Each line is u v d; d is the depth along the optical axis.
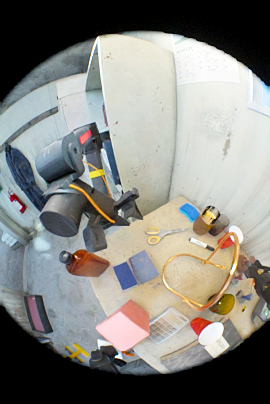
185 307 0.165
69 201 0.100
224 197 0.299
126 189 0.427
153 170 0.443
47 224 0.083
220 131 0.189
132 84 0.139
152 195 0.564
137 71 0.100
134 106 0.205
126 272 0.275
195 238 0.352
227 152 0.211
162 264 0.297
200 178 0.380
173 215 0.452
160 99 0.212
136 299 0.210
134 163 0.363
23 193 0.742
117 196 1.063
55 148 0.076
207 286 0.200
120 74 0.097
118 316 0.084
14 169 0.435
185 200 0.517
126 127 0.249
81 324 0.301
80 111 0.421
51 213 0.075
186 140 0.339
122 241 0.377
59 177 0.123
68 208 0.093
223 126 0.168
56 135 0.714
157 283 0.248
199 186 0.406
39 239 1.067
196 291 0.199
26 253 0.783
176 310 0.156
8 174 0.402
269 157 0.075
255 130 0.078
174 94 0.206
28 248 0.875
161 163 0.441
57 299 0.454
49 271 0.710
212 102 0.136
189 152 0.363
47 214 0.074
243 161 0.170
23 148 0.451
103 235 0.144
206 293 0.182
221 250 0.285
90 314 0.437
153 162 0.411
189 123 0.273
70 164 0.103
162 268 0.286
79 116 0.448
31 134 0.439
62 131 0.735
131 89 0.153
